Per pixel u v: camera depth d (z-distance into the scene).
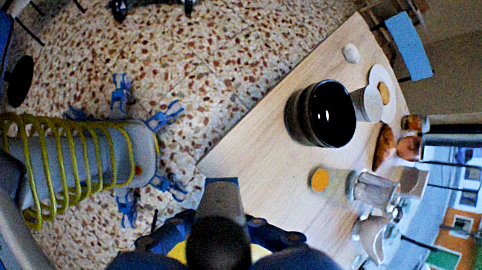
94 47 0.765
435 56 0.958
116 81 0.634
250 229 0.117
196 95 0.986
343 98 0.289
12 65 0.442
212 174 0.284
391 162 0.462
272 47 1.133
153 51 0.897
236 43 1.054
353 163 0.389
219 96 1.027
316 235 0.357
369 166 0.414
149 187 0.905
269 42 1.126
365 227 0.353
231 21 1.041
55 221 0.655
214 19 1.005
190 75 0.972
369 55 0.423
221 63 1.027
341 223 0.384
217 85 1.022
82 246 0.722
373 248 0.325
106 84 0.813
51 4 0.540
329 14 1.332
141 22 0.858
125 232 0.844
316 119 0.334
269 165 0.315
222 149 0.289
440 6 0.643
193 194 0.984
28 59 0.526
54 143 0.282
